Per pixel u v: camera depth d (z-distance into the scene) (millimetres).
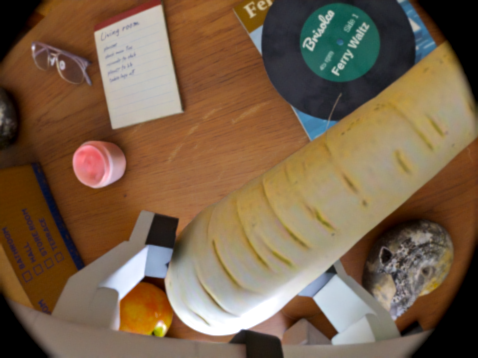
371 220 58
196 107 279
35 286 269
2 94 301
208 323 77
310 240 61
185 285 77
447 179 238
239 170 283
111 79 284
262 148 273
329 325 300
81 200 338
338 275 85
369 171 53
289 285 68
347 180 56
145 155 303
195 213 305
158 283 339
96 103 303
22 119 335
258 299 69
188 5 257
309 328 292
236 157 281
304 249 62
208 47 263
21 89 326
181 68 273
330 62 233
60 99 314
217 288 71
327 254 63
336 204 57
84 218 344
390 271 224
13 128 322
